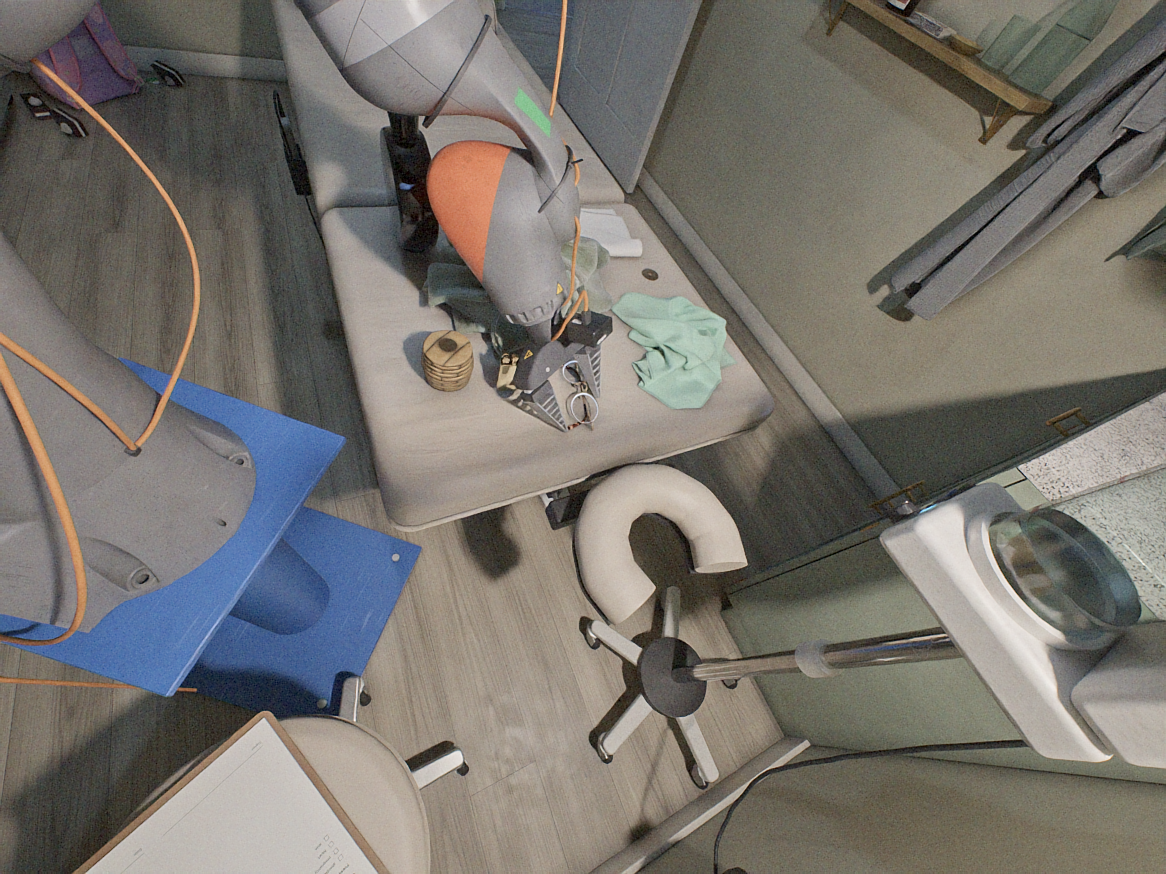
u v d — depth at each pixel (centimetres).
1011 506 40.9
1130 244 100.1
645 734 106.7
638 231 99.6
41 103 166.6
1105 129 90.5
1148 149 91.2
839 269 160.9
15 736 82.1
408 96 36.2
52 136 165.3
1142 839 47.9
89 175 159.3
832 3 143.5
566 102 275.7
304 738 52.8
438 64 34.8
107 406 34.6
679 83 208.8
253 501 53.7
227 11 195.6
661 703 98.5
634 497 64.1
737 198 193.9
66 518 27.6
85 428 33.2
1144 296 99.9
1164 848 45.9
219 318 140.4
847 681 91.9
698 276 216.1
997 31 111.4
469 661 106.2
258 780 49.4
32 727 83.2
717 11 182.1
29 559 36.7
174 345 131.8
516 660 108.7
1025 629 35.4
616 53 223.3
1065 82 103.3
